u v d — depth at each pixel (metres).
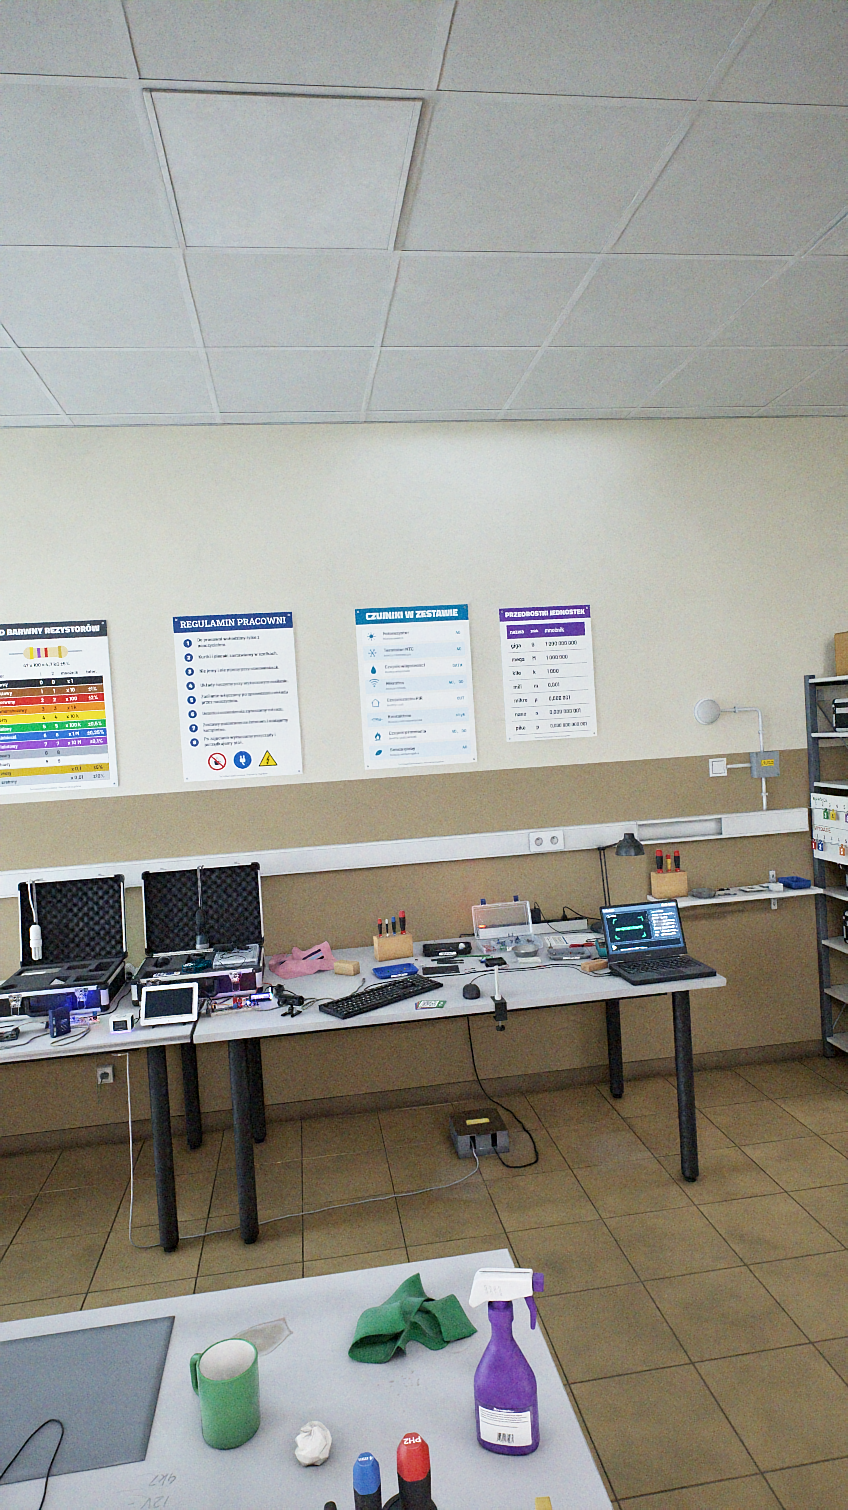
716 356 3.241
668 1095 3.736
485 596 3.800
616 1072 3.724
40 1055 2.674
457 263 2.472
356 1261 2.707
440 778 3.786
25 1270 2.766
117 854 3.605
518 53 1.706
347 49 1.670
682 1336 2.296
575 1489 1.041
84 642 3.567
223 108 1.797
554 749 3.854
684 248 2.467
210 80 1.727
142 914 3.623
